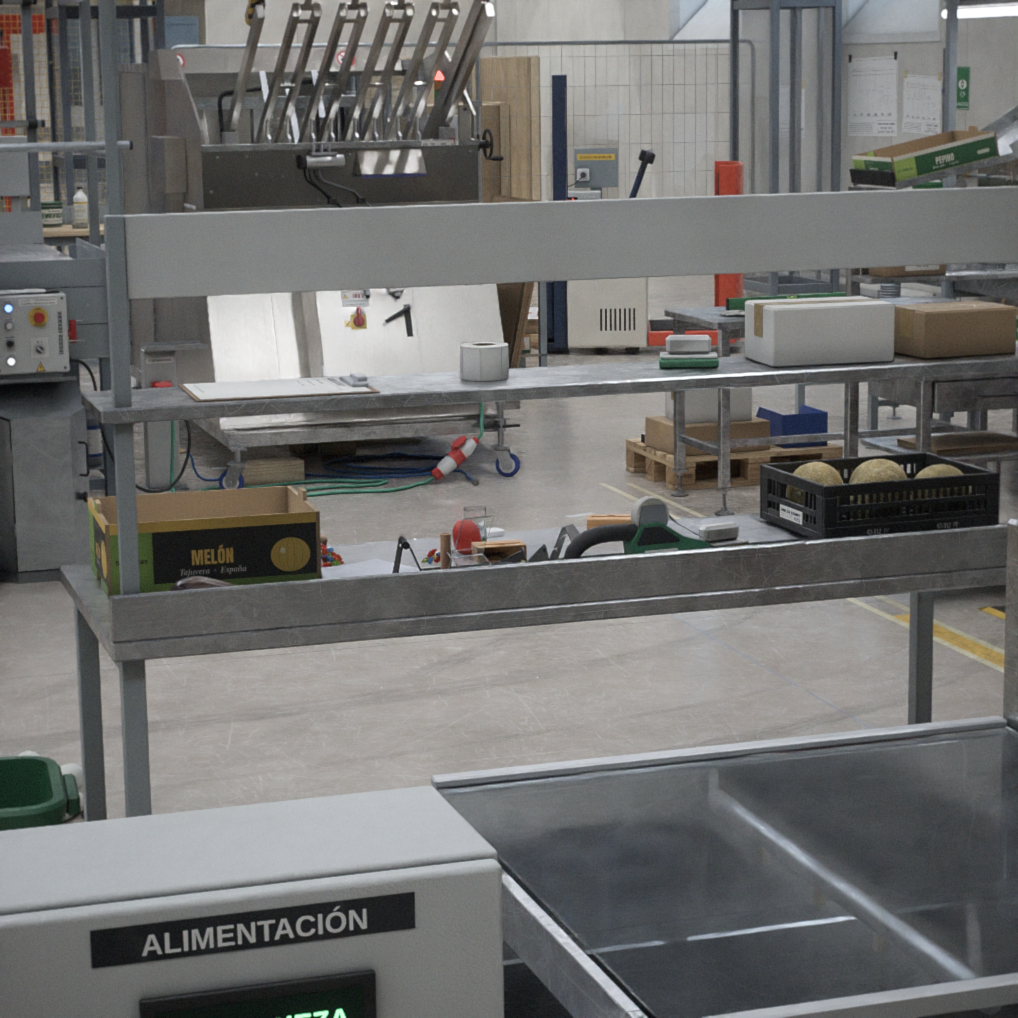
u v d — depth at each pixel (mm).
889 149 8364
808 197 4361
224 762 6410
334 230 4103
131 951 1337
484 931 1401
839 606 8140
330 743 6576
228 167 10621
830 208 4378
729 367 4449
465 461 11253
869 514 4851
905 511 5113
